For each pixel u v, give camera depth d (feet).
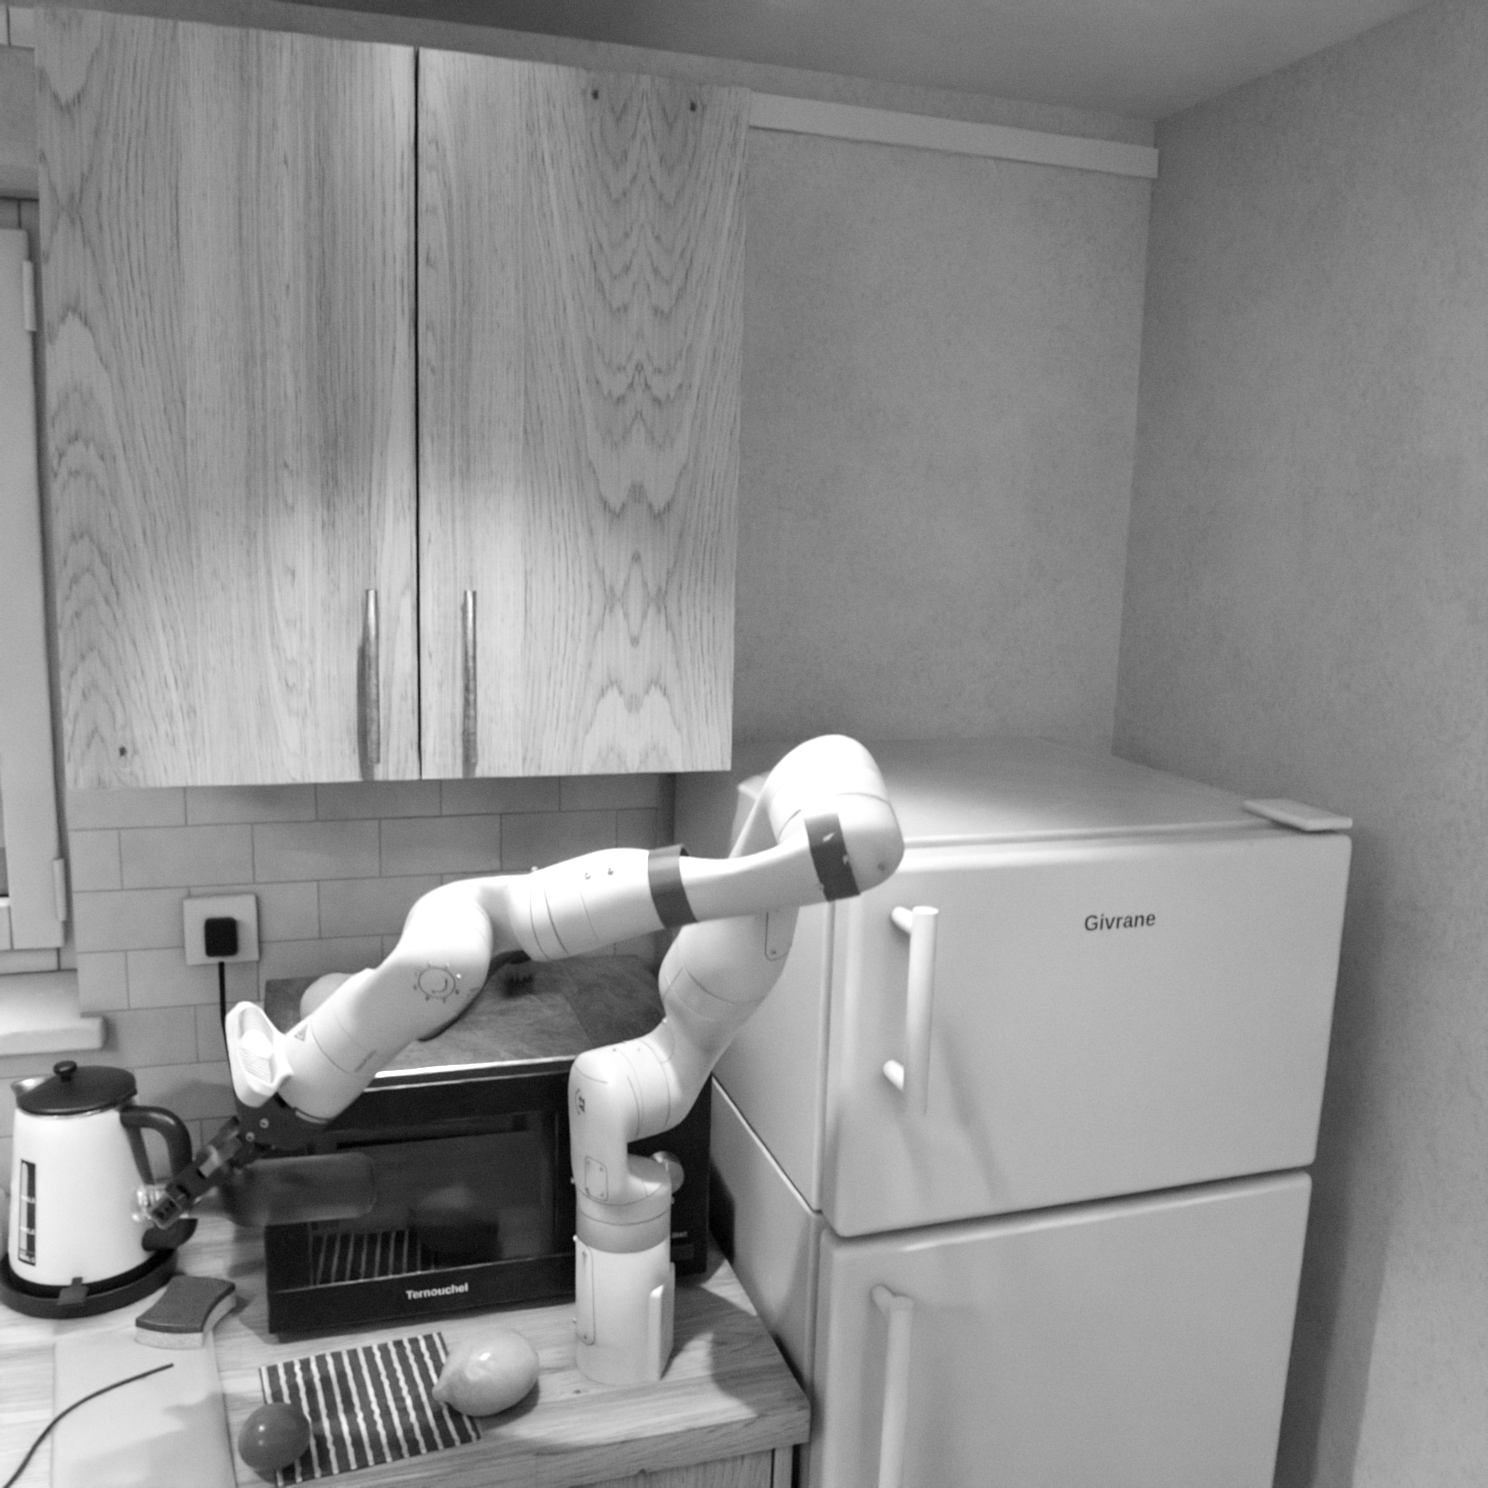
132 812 5.146
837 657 5.962
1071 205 5.934
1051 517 6.169
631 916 3.274
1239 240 5.479
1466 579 4.445
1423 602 4.624
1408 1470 4.743
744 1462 4.279
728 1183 5.109
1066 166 5.836
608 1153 4.071
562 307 4.313
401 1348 4.369
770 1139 4.623
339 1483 3.746
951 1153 4.118
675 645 4.625
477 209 4.181
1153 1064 4.299
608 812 5.736
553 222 4.259
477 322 4.241
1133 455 6.242
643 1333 4.222
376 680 4.199
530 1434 3.986
